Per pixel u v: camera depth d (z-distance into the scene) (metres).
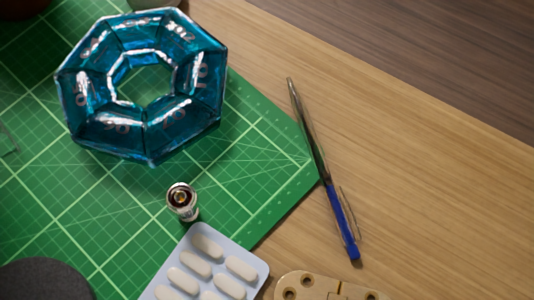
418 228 0.383
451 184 0.395
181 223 0.389
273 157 0.406
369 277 0.372
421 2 1.359
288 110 0.424
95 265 0.380
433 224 0.384
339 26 1.342
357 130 0.415
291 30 0.453
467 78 1.270
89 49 0.412
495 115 1.230
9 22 0.465
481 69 1.277
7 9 0.444
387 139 0.411
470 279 0.368
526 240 0.377
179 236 0.385
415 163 0.402
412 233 0.382
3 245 0.388
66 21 0.463
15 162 0.414
